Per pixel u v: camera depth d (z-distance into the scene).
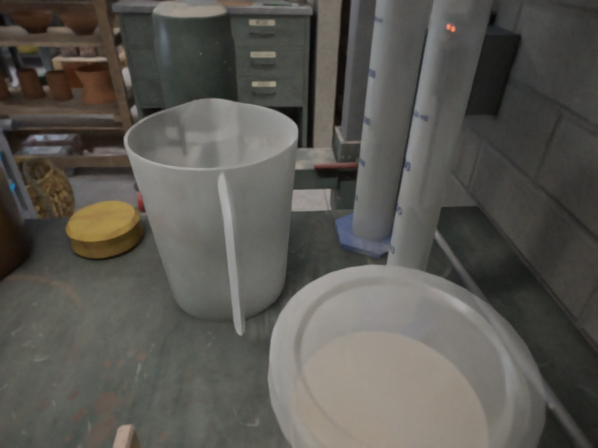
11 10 2.177
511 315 0.362
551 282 0.387
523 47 0.419
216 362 0.316
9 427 0.272
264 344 0.330
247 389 0.297
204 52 0.671
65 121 3.065
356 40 0.713
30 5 2.172
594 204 0.334
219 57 0.690
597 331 0.335
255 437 0.269
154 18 0.667
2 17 2.886
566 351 0.332
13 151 2.579
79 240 0.396
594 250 0.335
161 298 0.370
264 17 1.942
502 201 0.463
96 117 3.145
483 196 0.504
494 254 0.432
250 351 0.325
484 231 0.466
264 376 0.307
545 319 0.359
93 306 0.360
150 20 1.901
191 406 0.286
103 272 0.397
